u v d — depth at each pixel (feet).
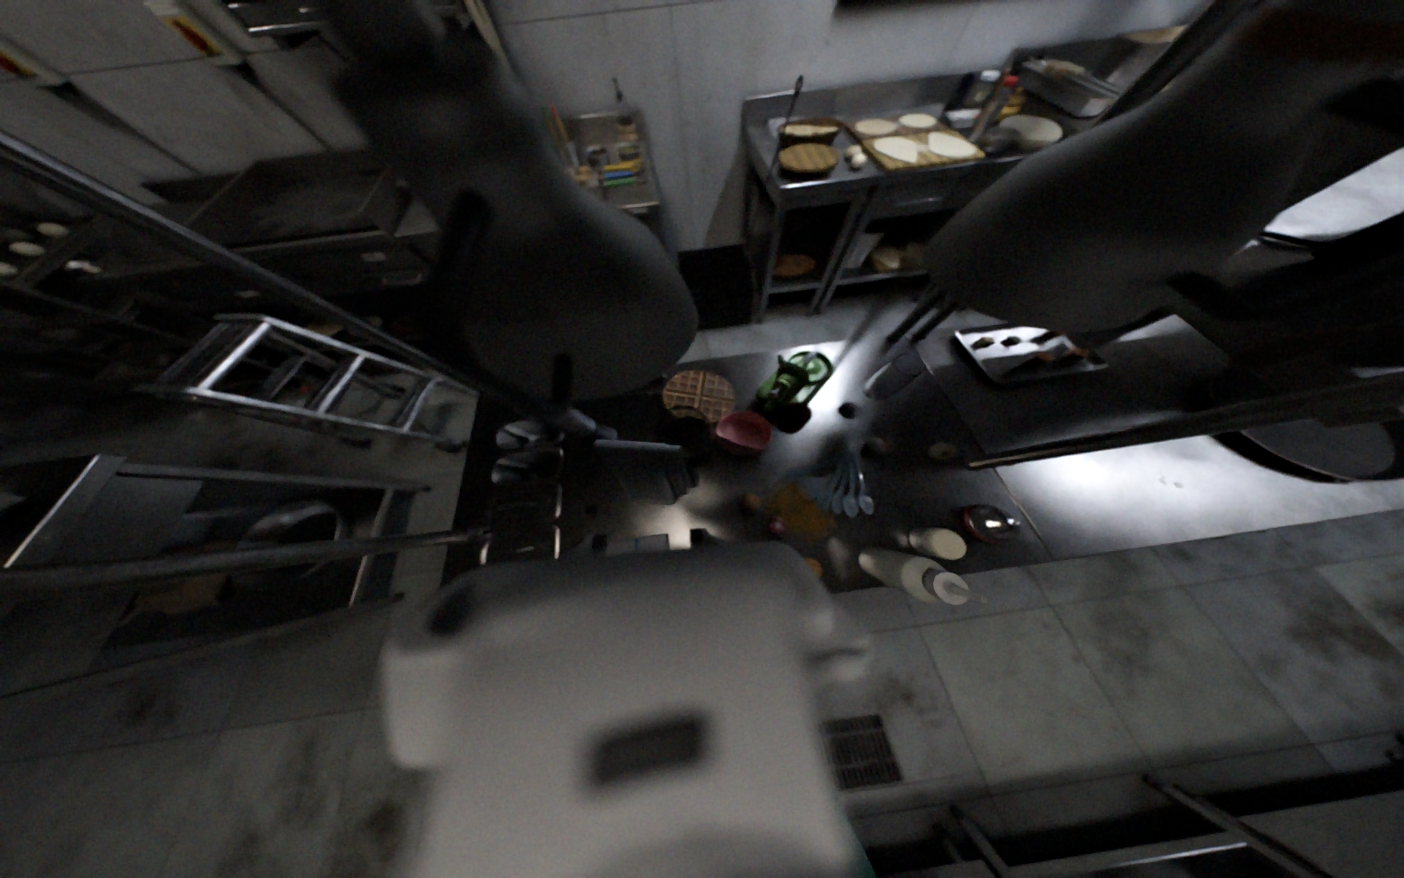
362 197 3.787
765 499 1.832
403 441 5.239
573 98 3.779
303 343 5.099
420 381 4.666
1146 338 2.244
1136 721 3.199
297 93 3.427
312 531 3.930
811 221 5.938
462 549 1.782
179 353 5.046
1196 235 0.463
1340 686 3.247
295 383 5.979
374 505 4.070
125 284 3.567
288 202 3.819
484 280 0.416
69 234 3.708
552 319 0.442
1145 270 0.509
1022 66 4.035
